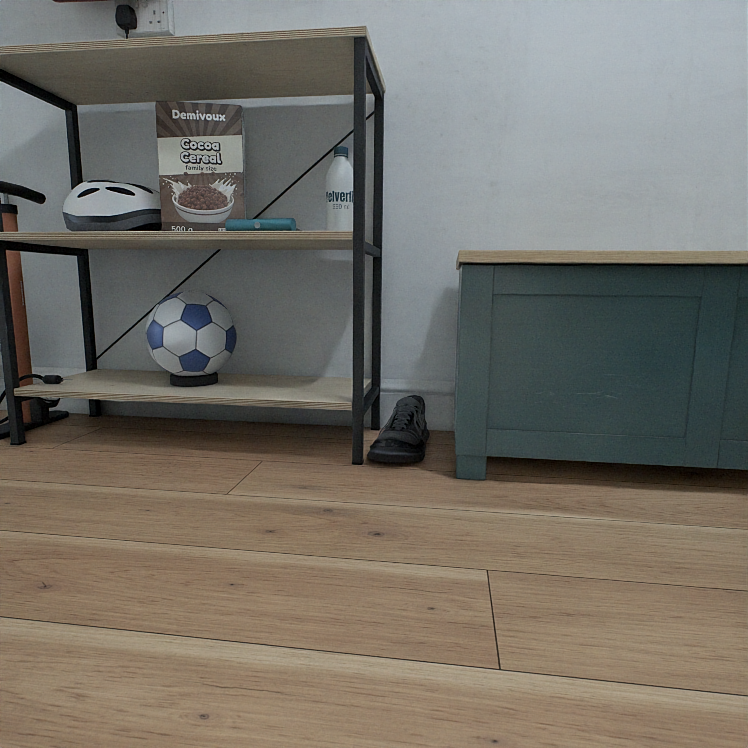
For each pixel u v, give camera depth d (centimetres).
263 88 130.3
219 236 113.1
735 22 121.9
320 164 140.0
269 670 54.4
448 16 130.0
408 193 138.1
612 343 100.1
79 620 62.2
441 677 53.7
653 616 64.1
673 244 131.4
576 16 126.2
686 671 54.9
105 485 103.7
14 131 150.2
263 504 95.5
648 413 101.3
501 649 58.0
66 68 119.4
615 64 126.7
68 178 150.3
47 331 159.1
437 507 95.0
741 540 83.8
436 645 58.5
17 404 127.6
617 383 101.2
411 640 59.3
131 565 74.4
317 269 144.7
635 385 100.8
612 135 129.3
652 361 99.7
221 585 69.7
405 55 132.8
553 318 100.9
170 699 50.5
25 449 125.4
